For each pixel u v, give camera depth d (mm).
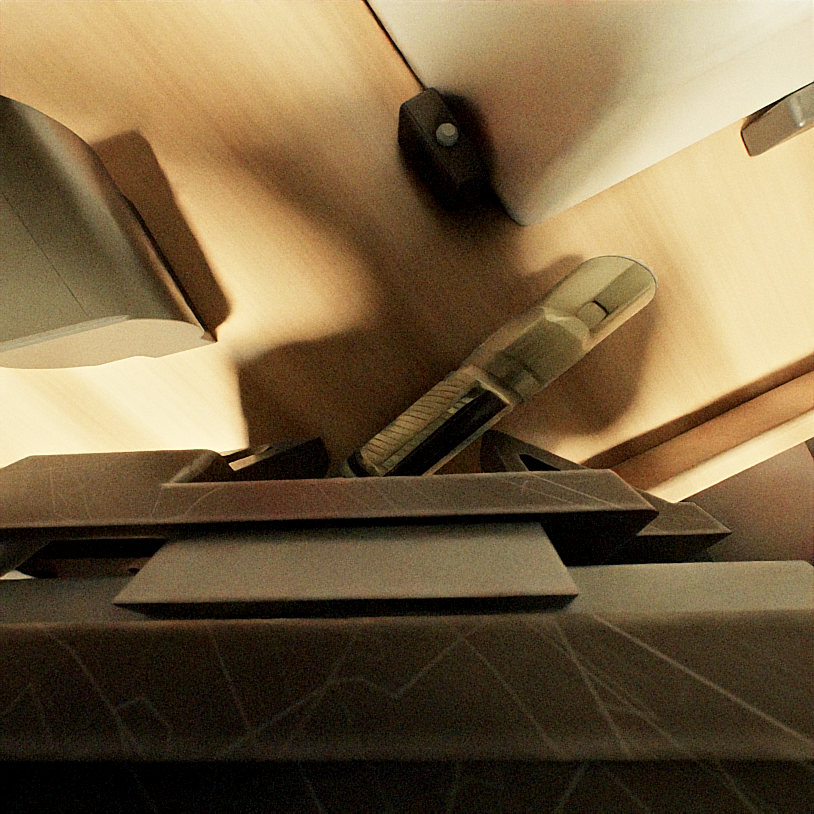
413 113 71
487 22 54
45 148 54
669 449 103
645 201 91
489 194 87
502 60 56
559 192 70
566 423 105
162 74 75
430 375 98
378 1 68
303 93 78
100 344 67
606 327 73
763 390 109
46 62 72
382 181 84
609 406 105
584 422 106
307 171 82
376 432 101
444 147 73
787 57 57
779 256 98
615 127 53
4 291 55
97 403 91
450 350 96
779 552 442
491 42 56
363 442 101
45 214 53
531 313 75
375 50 77
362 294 90
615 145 57
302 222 85
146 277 62
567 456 108
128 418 93
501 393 75
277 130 79
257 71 76
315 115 79
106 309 57
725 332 102
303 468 73
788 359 107
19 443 92
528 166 68
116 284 58
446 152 73
